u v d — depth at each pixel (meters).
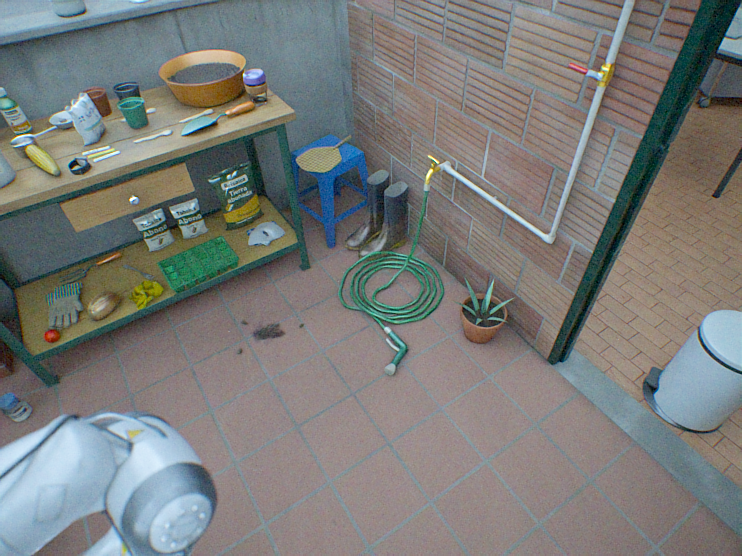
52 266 2.264
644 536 1.558
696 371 1.643
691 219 2.667
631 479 1.685
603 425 1.829
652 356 2.041
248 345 2.145
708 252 2.478
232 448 1.807
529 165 1.651
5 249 2.100
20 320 2.046
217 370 2.055
